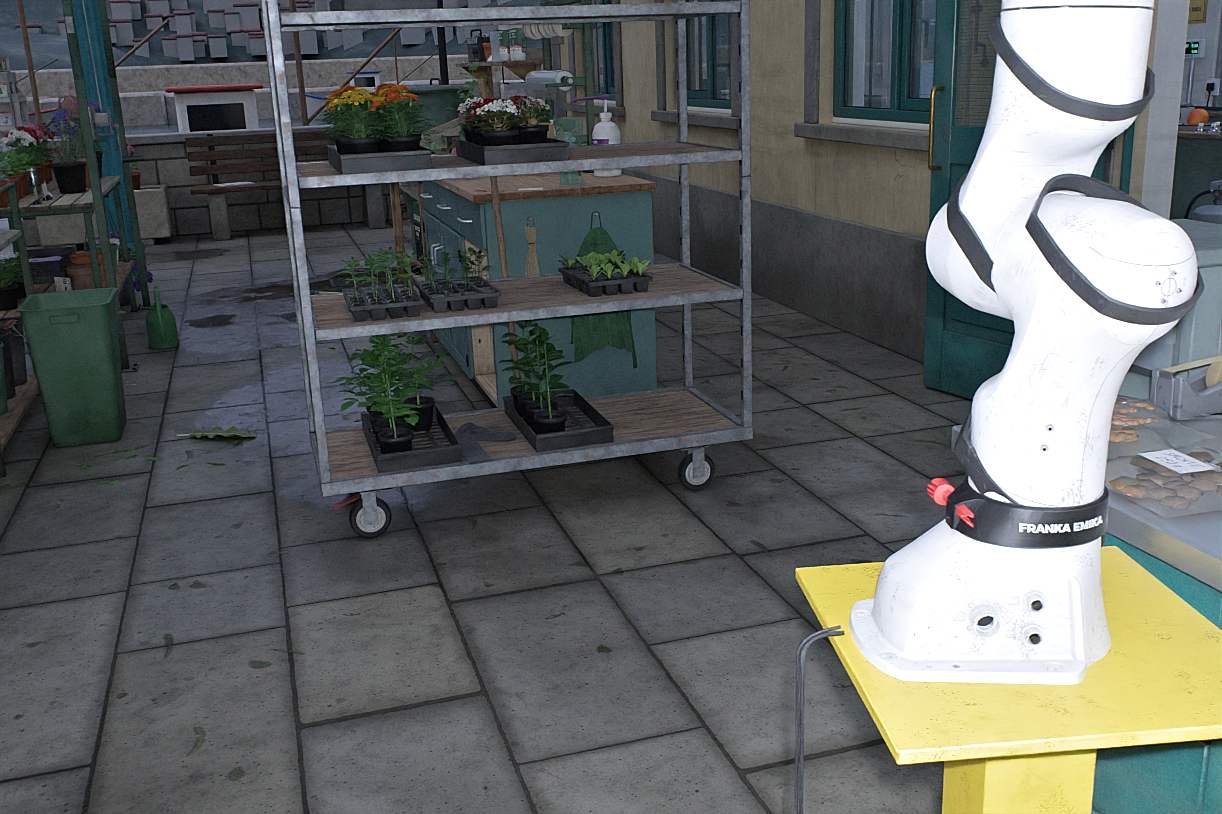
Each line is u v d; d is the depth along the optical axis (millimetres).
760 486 3879
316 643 2932
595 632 2934
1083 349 899
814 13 5888
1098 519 983
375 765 2410
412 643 2913
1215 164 6235
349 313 3552
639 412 4025
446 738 2497
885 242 5481
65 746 2521
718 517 3633
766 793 2271
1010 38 909
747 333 3712
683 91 3998
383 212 10384
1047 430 949
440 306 3505
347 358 5800
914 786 2275
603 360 4643
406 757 2434
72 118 6446
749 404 3779
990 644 996
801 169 6285
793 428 4463
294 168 3184
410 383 3745
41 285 6378
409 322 3383
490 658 2825
